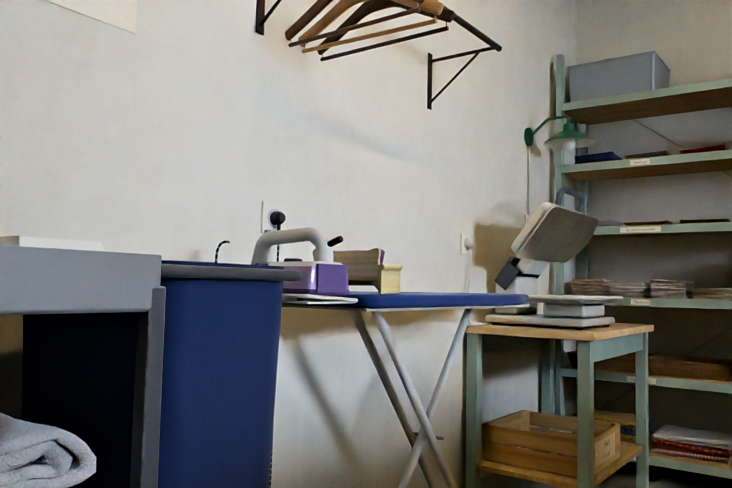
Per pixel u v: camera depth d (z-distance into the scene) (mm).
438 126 2463
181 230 1502
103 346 934
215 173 1587
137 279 798
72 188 1293
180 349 892
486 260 2765
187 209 1517
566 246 2767
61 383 996
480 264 2719
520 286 2688
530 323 2533
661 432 3081
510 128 2993
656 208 3442
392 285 1461
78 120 1306
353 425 2004
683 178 3374
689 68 3392
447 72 2528
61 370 998
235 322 969
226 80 1622
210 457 932
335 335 1943
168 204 1475
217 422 942
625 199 3539
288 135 1798
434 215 2425
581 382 2286
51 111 1262
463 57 2637
